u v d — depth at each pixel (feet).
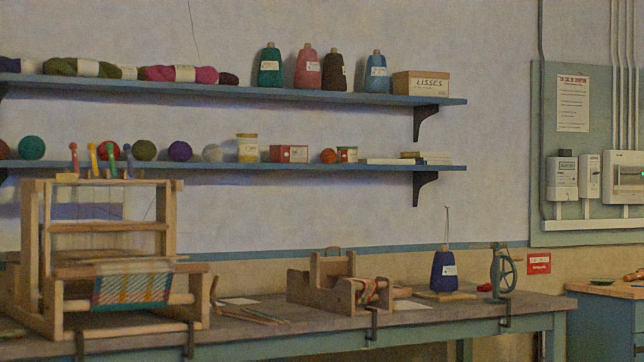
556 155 15.170
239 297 12.313
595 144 15.600
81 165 10.663
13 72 10.713
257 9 12.545
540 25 14.954
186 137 12.071
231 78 12.086
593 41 15.634
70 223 10.148
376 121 13.514
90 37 11.435
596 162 15.334
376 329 10.799
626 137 15.961
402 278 13.783
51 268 10.227
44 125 11.175
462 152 14.298
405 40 13.745
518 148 14.854
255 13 12.531
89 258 10.031
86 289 10.157
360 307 11.175
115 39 11.590
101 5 11.496
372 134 13.484
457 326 11.619
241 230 12.479
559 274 15.329
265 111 12.627
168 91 11.569
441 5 14.063
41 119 11.156
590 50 15.604
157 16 11.854
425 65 13.929
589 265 15.664
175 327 9.662
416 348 13.929
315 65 12.304
